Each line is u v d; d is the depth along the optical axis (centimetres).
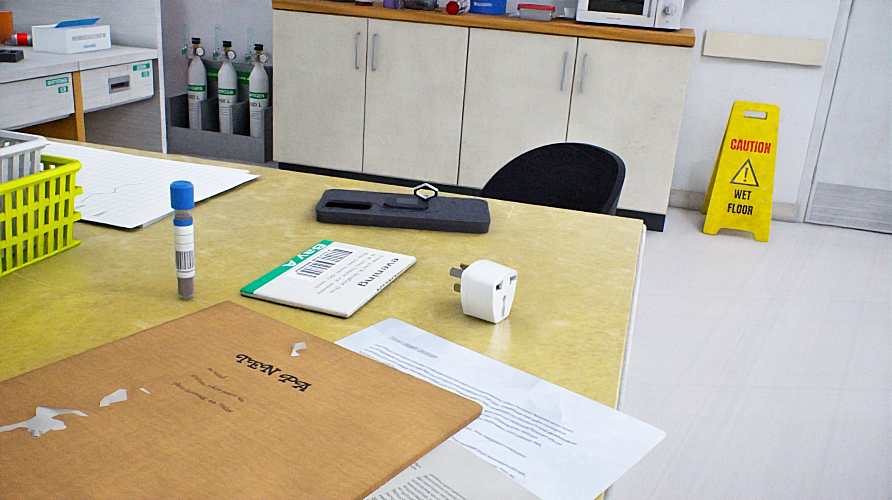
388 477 39.8
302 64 402.6
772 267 351.7
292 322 56.3
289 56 403.1
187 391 45.8
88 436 41.1
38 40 245.6
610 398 49.3
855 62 391.4
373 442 42.2
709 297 313.8
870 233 410.6
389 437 42.8
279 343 52.1
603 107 371.1
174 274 62.9
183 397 45.1
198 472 38.8
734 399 239.1
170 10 474.3
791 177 413.3
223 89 462.9
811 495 196.8
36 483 37.2
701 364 259.2
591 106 372.3
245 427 42.7
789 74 399.0
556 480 41.0
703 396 239.5
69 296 57.8
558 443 44.2
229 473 38.9
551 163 171.2
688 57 355.2
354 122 404.7
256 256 67.7
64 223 65.1
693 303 306.9
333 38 394.4
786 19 392.1
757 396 241.8
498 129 386.8
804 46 391.3
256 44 454.5
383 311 59.0
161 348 50.5
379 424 43.8
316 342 52.6
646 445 44.7
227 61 461.0
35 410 43.0
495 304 57.4
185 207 55.9
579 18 376.8
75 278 60.8
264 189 86.3
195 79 466.0
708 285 325.9
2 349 49.9
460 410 45.9
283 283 61.2
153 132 279.5
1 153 59.5
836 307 313.0
